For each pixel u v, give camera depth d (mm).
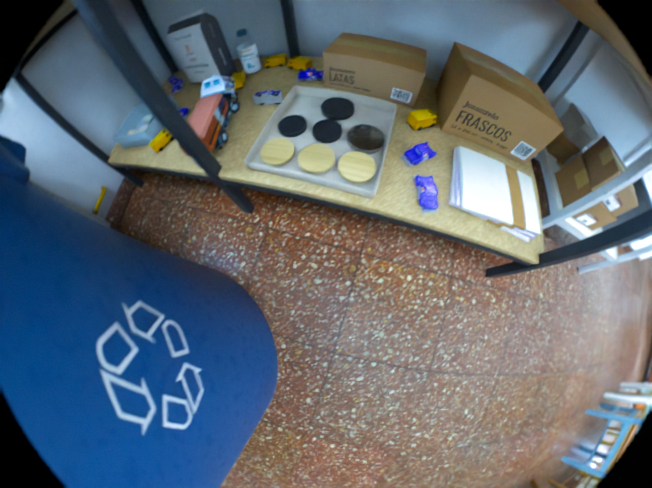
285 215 660
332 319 576
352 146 426
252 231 649
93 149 405
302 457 451
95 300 105
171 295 234
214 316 312
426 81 520
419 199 392
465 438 437
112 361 92
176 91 550
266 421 490
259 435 474
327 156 413
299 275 610
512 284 579
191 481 89
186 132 295
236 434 221
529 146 363
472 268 600
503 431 420
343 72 437
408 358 538
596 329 468
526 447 361
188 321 235
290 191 427
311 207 665
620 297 478
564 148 371
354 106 457
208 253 633
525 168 431
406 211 398
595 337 457
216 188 697
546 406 414
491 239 379
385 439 465
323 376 532
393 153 436
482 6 216
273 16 425
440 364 527
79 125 320
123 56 107
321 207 664
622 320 425
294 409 503
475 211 361
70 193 381
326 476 424
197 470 107
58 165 288
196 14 280
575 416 334
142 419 86
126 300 146
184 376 171
